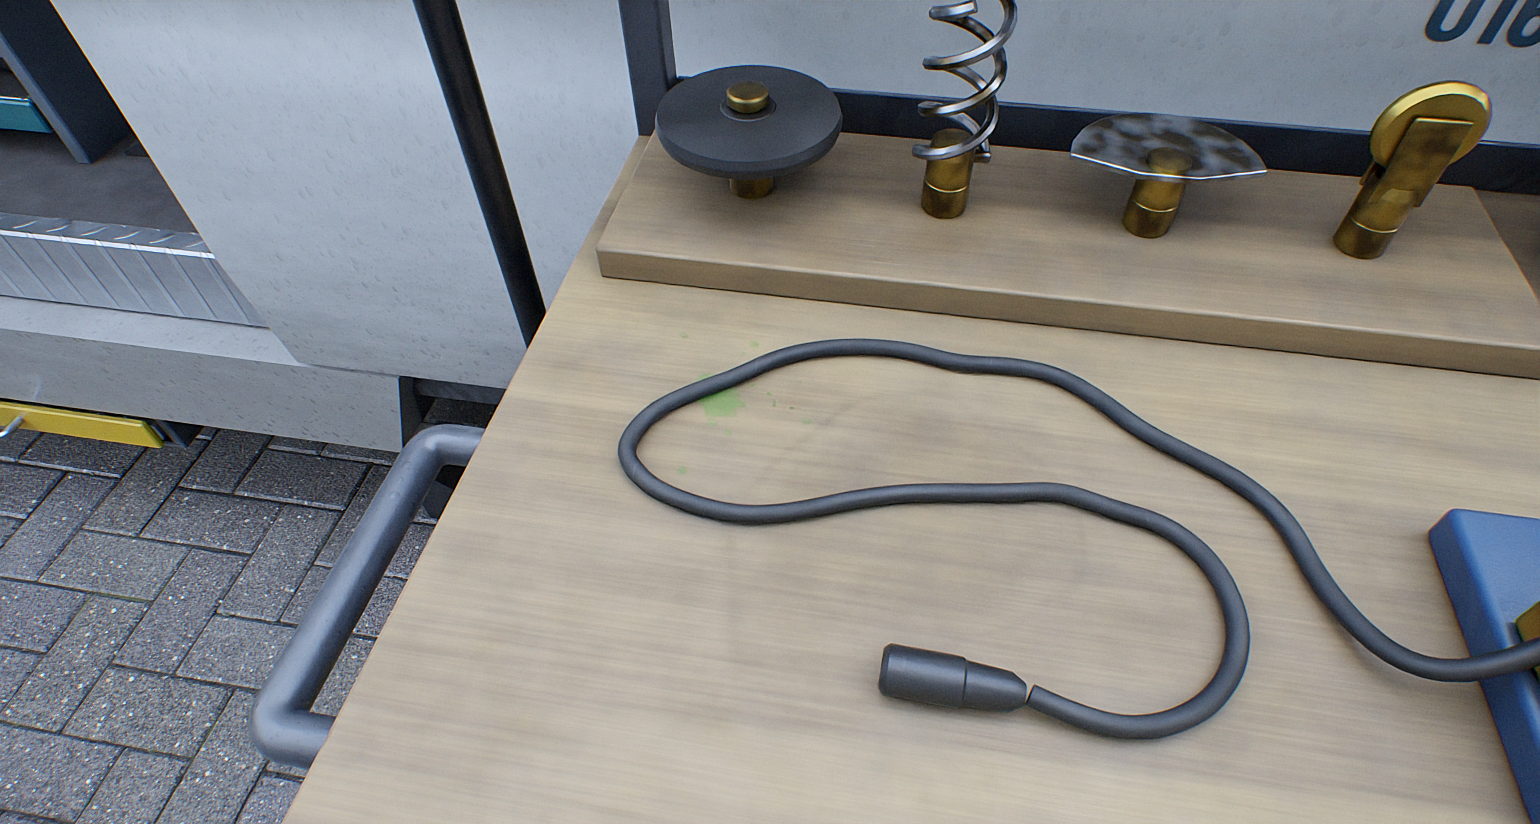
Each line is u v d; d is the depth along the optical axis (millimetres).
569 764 298
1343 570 344
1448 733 301
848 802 289
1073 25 531
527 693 314
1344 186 477
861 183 484
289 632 1273
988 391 408
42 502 1436
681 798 290
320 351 929
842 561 349
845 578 344
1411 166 399
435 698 314
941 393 407
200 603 1307
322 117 679
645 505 368
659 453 386
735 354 426
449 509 367
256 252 809
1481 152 490
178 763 1152
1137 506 356
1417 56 512
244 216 776
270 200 756
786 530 359
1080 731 303
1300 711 307
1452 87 376
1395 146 398
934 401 404
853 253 444
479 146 431
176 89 684
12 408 1178
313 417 1064
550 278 768
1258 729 303
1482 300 416
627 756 299
